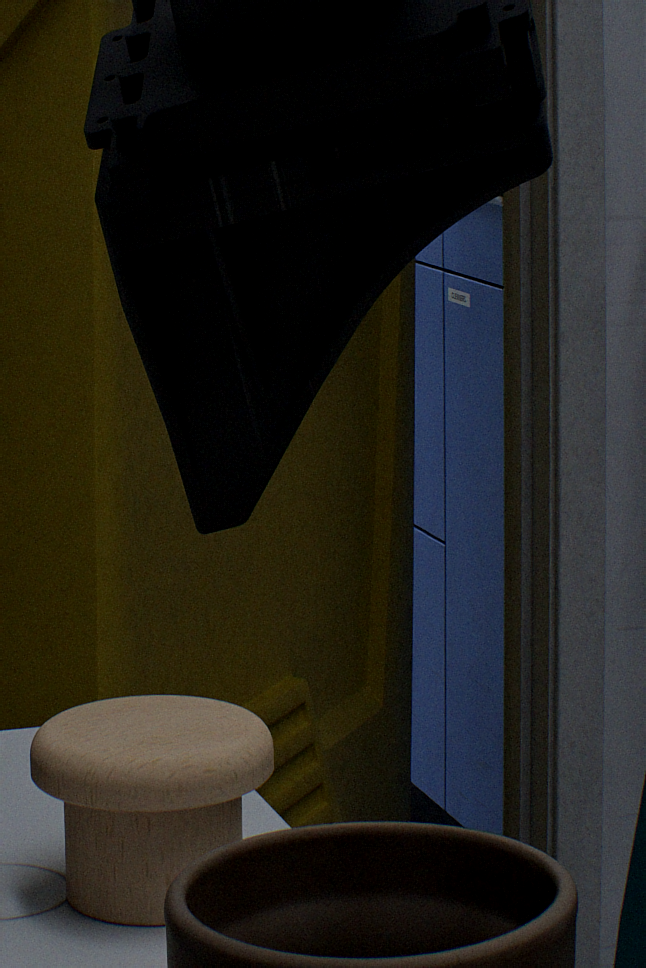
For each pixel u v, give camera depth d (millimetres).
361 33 528
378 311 2738
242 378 577
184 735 961
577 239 2415
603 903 2500
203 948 631
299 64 525
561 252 2415
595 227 2419
